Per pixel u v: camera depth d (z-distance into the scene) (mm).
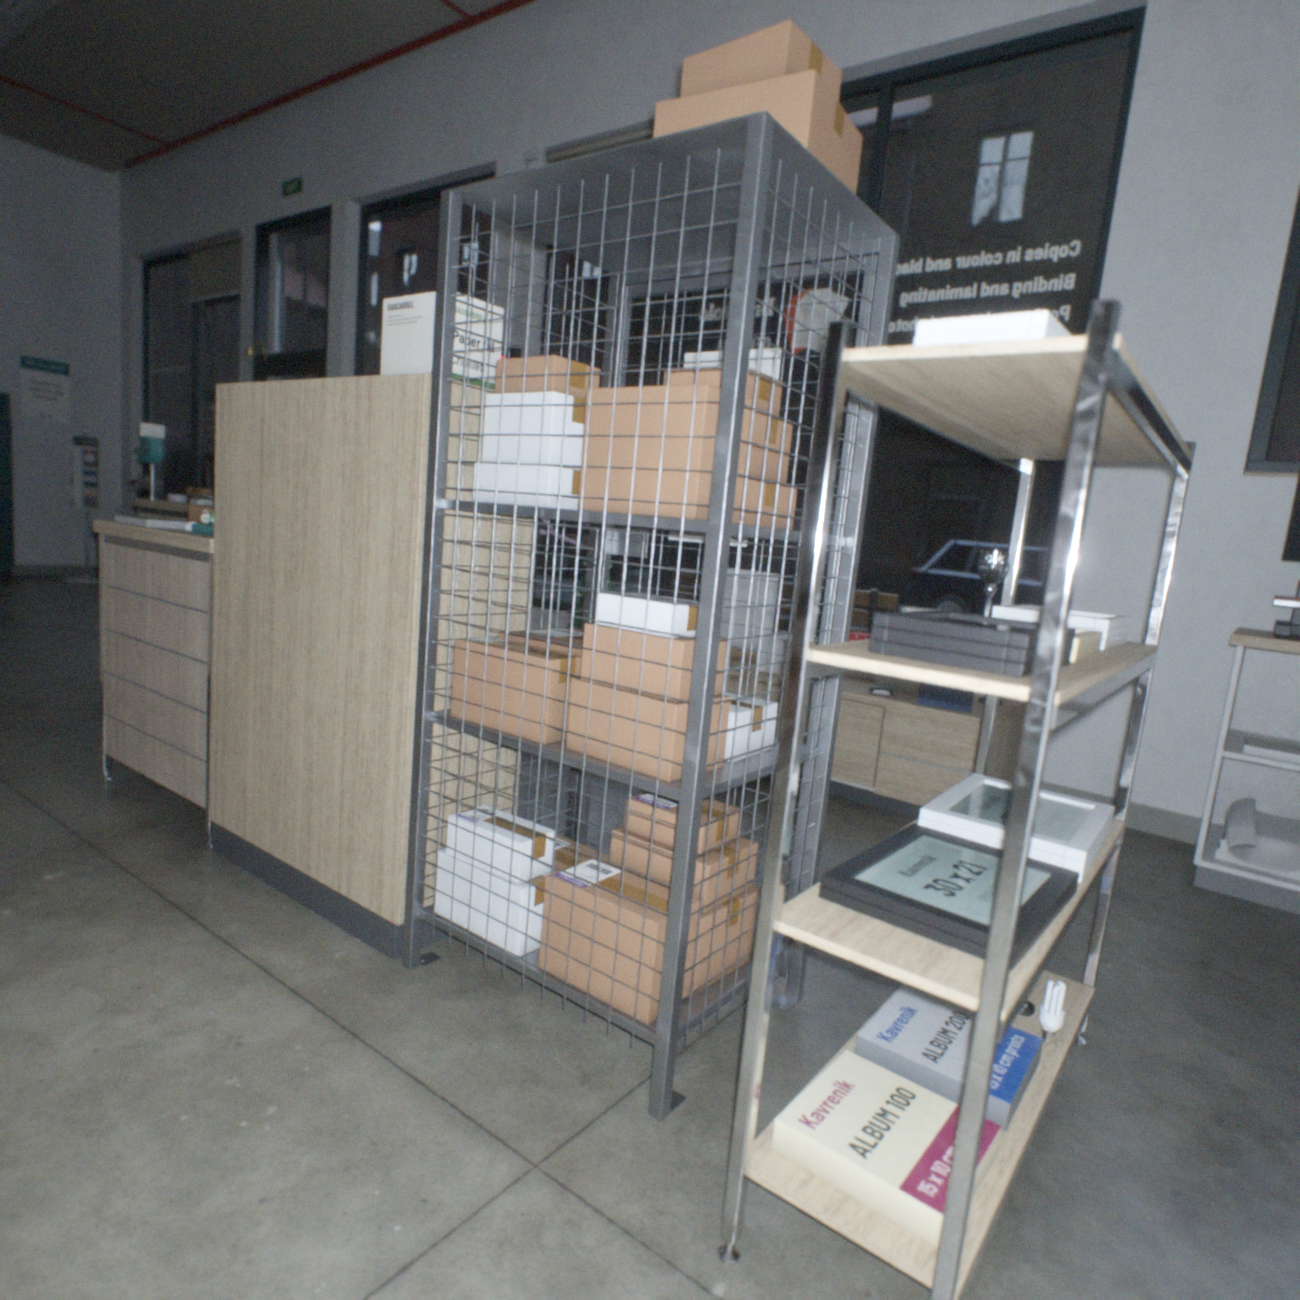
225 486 2243
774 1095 1584
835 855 2850
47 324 8289
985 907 1191
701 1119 1500
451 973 1898
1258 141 3078
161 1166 1285
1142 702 1734
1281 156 3042
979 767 1940
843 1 3968
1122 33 3447
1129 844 3260
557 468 1615
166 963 1831
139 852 2368
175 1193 1238
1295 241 3119
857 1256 1240
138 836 2475
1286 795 3145
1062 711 954
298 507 2040
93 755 3160
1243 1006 2086
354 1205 1247
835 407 1026
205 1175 1276
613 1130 1452
